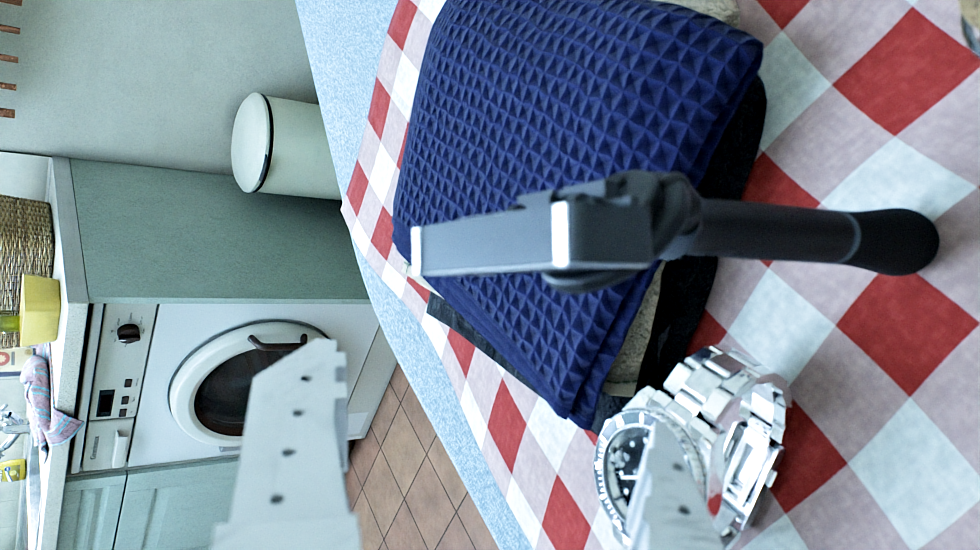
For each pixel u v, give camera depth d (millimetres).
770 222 145
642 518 109
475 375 364
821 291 218
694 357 206
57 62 1742
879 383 203
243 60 1950
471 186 300
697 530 108
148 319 1652
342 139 507
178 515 2116
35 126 1809
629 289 236
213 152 2077
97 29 1738
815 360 219
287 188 1940
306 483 105
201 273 1719
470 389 367
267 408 120
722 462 191
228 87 1978
